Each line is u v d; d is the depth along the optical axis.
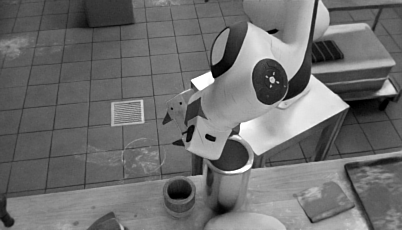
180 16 3.154
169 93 2.575
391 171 1.120
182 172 2.168
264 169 1.123
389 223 1.012
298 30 0.707
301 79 0.676
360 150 2.276
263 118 1.279
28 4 3.253
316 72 2.125
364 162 1.120
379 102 2.535
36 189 2.091
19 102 2.511
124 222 1.012
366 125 2.403
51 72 2.702
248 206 1.045
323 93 1.358
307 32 0.705
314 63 2.177
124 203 1.048
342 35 2.348
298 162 2.219
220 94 0.615
